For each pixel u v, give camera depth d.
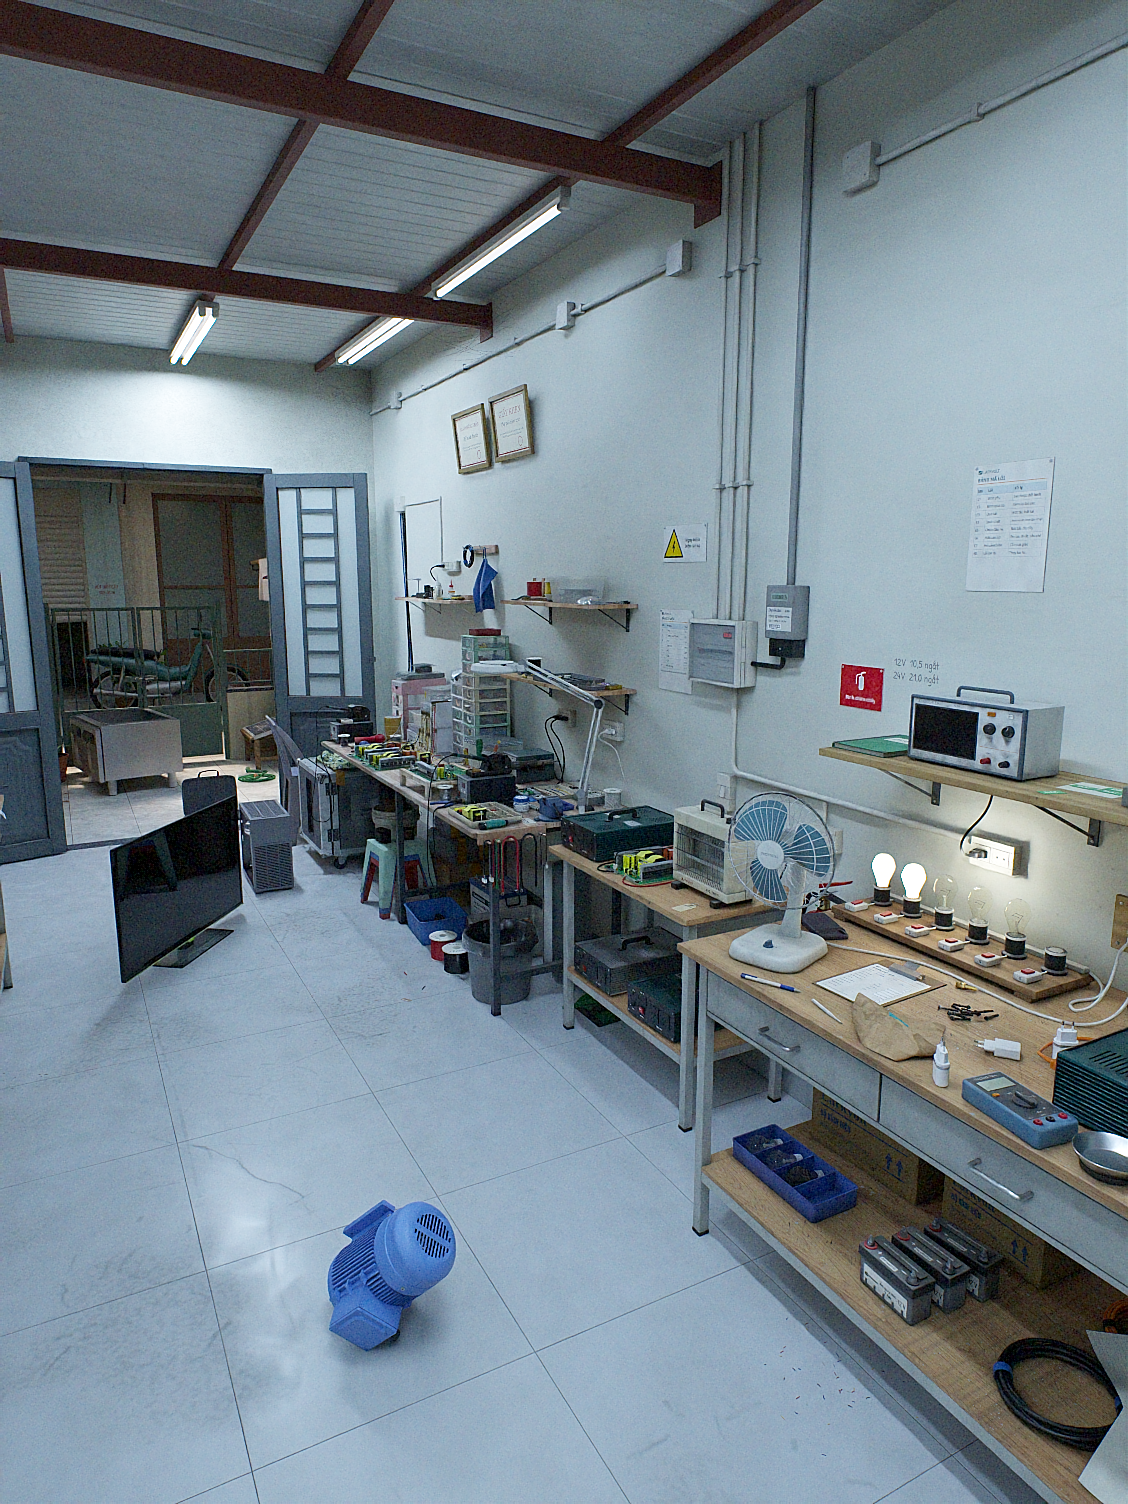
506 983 3.730
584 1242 2.422
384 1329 2.041
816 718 2.848
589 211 3.519
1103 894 2.098
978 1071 1.736
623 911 3.957
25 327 5.156
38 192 3.337
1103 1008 1.986
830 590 2.751
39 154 3.036
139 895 3.932
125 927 3.846
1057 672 2.149
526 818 3.655
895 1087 1.800
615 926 3.861
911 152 2.376
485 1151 2.805
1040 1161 1.486
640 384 3.516
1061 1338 1.863
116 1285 2.278
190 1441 1.868
